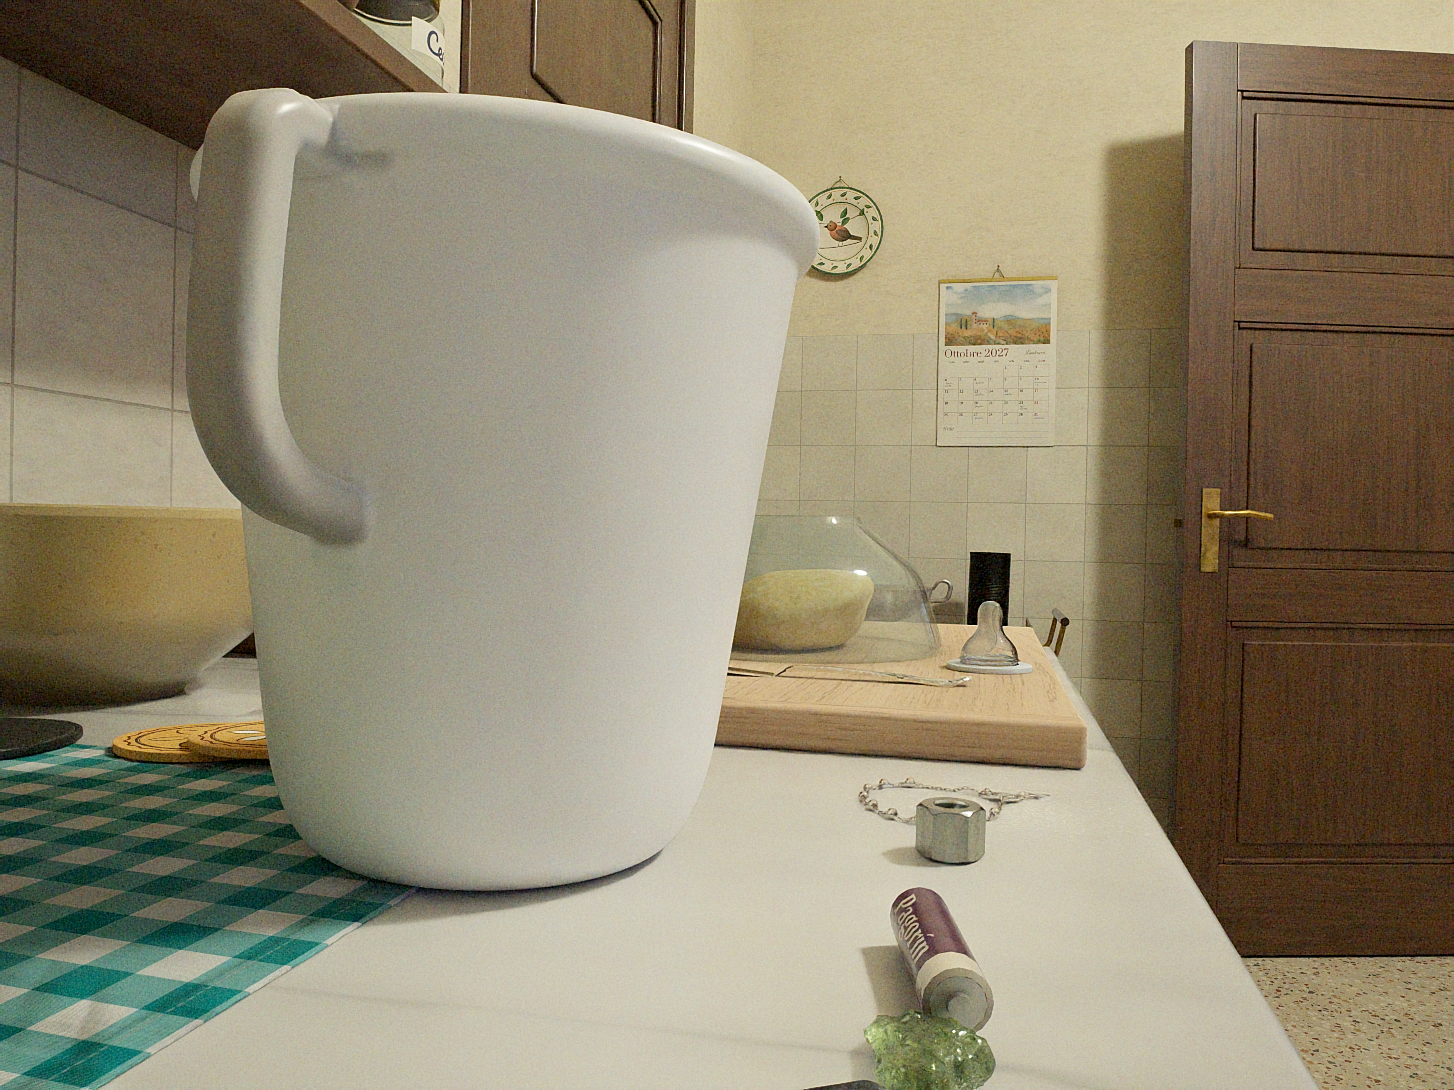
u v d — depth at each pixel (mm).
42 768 410
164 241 843
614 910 274
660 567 276
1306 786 2400
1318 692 2397
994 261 2772
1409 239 2382
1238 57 2362
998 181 2766
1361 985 2257
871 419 2855
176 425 862
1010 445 2763
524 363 250
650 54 2054
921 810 325
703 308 270
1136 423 2692
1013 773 443
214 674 683
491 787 265
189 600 542
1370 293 2378
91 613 512
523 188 244
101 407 787
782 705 484
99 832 327
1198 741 2388
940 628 907
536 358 251
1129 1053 201
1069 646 2739
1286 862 2401
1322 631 2402
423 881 277
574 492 259
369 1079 187
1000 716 464
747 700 496
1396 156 2378
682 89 2228
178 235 858
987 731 459
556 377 253
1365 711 2400
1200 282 2369
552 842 274
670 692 287
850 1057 199
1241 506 2393
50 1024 201
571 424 256
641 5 2018
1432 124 2378
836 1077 191
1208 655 2385
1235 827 2407
